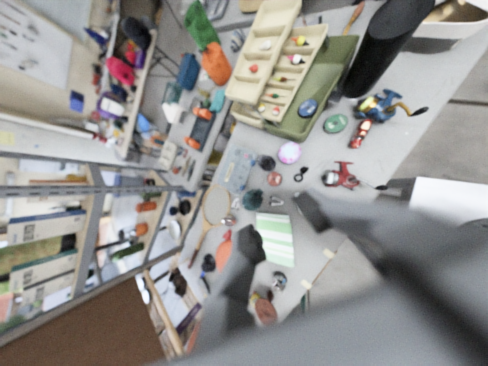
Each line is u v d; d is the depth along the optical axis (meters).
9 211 2.626
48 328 0.489
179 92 2.314
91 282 2.104
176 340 0.600
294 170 0.508
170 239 2.210
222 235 0.684
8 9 1.938
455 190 0.315
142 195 0.823
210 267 0.692
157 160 2.638
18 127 2.225
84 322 0.537
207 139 0.793
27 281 0.569
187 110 0.928
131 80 1.535
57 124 2.651
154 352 0.546
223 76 0.684
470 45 0.308
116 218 3.799
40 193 0.444
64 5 2.271
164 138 2.313
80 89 2.785
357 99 0.416
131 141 3.513
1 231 2.603
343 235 0.415
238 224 0.634
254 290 0.568
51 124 2.521
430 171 0.769
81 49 2.575
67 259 0.655
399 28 0.282
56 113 2.689
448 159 0.738
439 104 0.328
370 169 0.390
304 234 0.475
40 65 2.319
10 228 0.466
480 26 0.265
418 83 0.349
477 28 0.268
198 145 0.774
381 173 0.377
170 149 1.016
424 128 0.339
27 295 0.589
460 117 0.724
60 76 2.521
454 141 0.730
